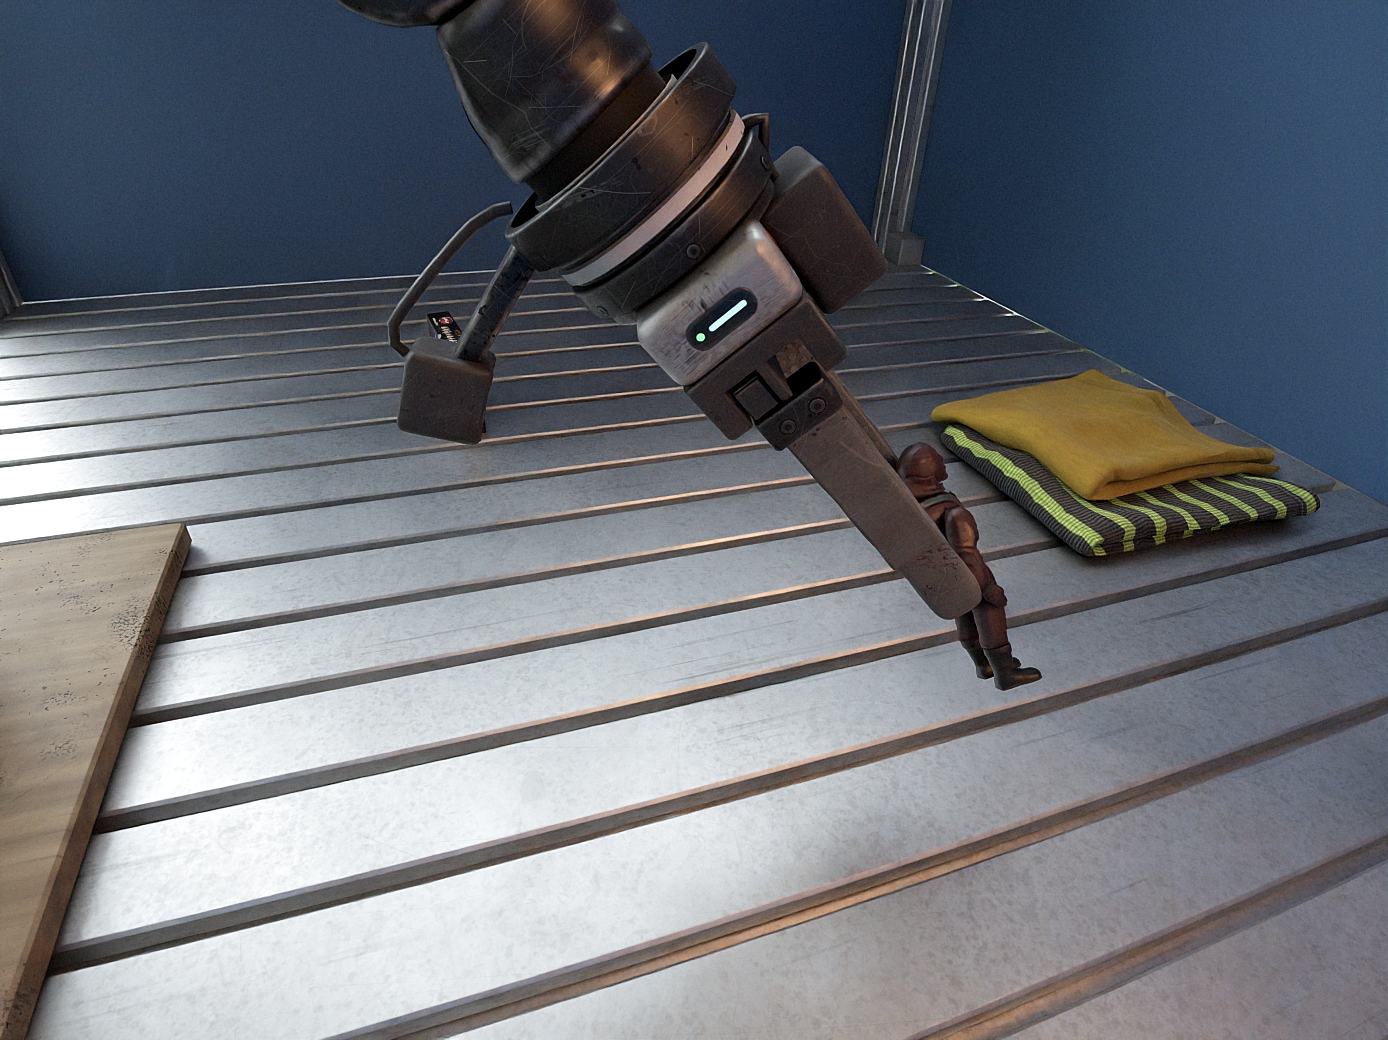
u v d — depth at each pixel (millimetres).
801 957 259
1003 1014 256
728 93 175
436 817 298
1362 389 535
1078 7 712
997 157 848
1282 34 545
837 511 496
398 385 631
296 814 296
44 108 693
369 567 428
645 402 622
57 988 237
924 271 989
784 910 279
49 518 454
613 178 165
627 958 261
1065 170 761
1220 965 259
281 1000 239
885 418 615
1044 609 423
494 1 152
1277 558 481
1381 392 523
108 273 785
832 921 270
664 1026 239
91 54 684
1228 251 614
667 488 511
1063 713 357
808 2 861
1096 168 725
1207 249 631
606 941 261
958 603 249
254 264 827
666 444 563
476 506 484
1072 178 754
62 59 679
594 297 194
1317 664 391
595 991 247
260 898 267
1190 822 308
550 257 183
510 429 573
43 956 239
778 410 197
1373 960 261
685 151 167
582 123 168
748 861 288
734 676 369
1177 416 601
